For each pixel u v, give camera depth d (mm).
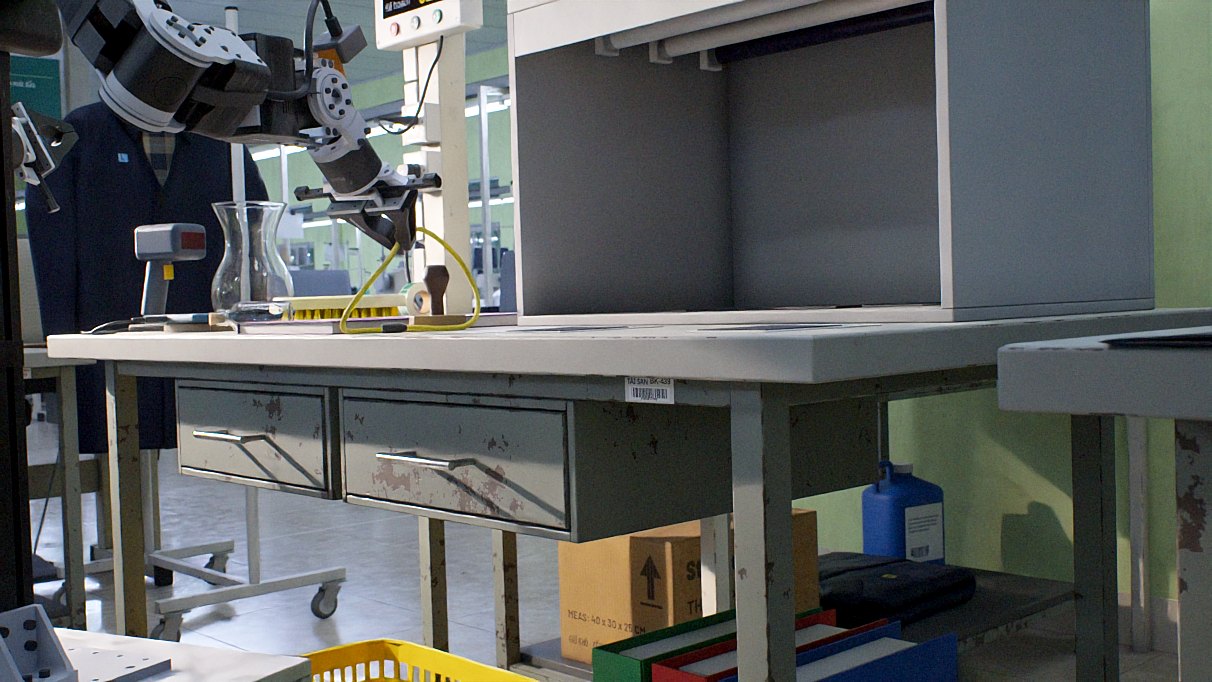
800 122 1657
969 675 2773
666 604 2218
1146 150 1330
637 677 1254
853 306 1307
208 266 3739
